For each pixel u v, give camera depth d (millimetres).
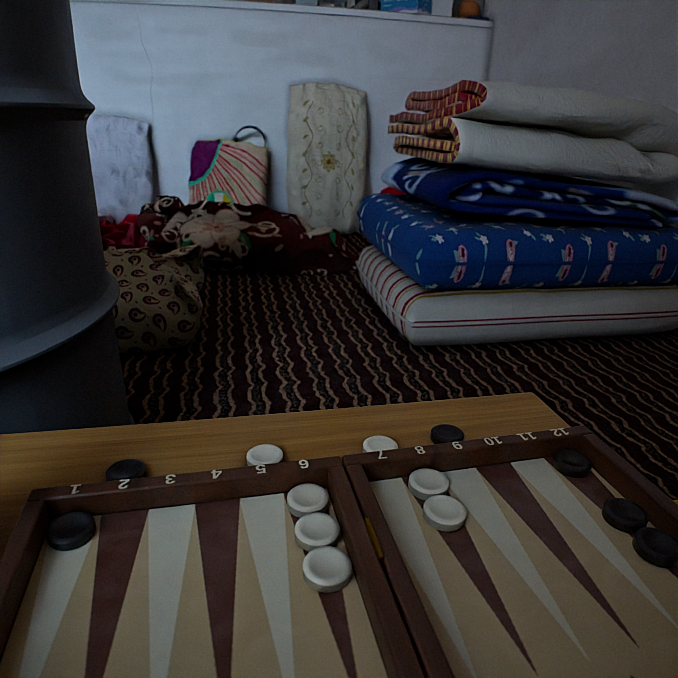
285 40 2303
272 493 339
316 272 1888
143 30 2172
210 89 2322
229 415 991
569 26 1905
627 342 1392
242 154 2318
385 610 240
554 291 1320
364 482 326
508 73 2352
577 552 298
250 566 283
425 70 2478
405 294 1297
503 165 1169
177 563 283
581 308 1318
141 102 2285
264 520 316
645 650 240
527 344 1358
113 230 2095
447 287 1234
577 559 293
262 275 1868
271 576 277
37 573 271
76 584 266
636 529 310
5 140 514
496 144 1147
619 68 1674
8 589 242
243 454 391
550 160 1182
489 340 1319
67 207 620
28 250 563
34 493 304
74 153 633
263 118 2420
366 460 347
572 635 247
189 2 2158
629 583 277
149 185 2336
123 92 2254
